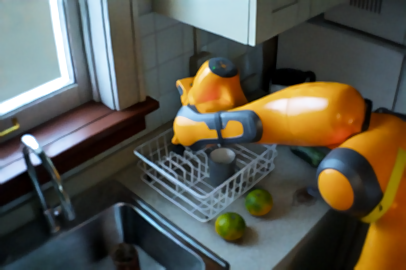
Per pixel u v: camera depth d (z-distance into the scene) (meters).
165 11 1.163
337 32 1.435
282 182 1.248
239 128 0.746
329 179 0.560
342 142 0.643
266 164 1.228
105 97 1.233
